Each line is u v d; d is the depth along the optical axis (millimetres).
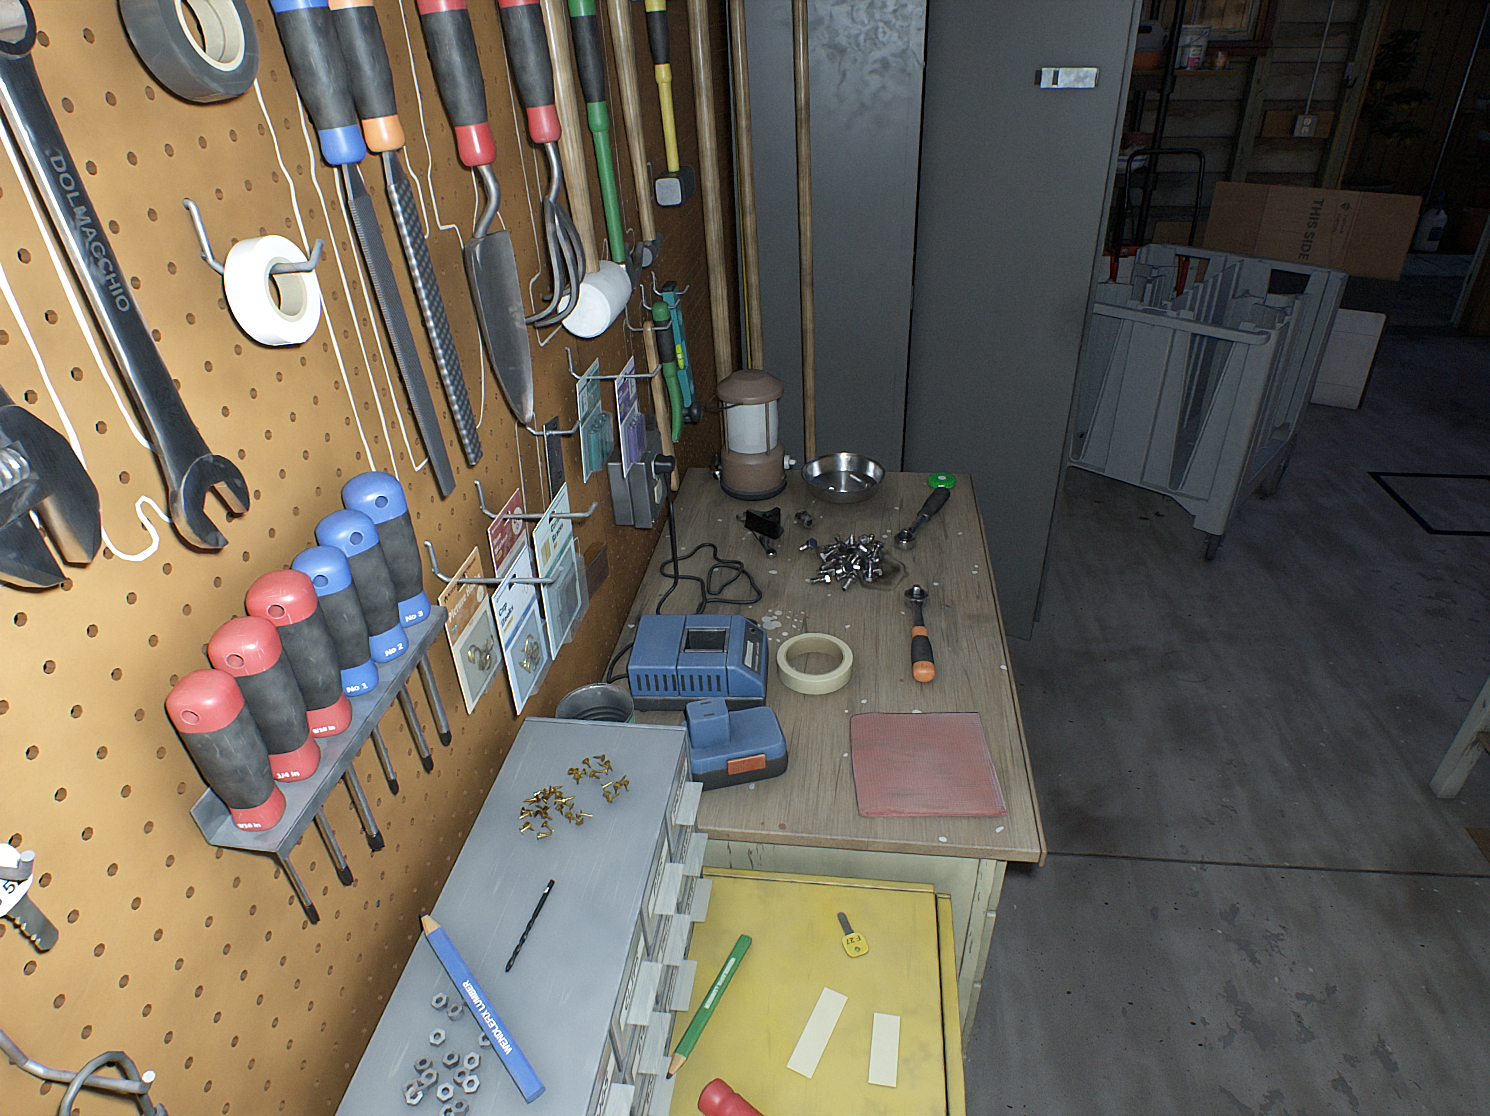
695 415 1375
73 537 326
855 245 2086
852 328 2199
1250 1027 1593
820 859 962
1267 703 2330
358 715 522
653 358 1230
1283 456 3172
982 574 1328
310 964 540
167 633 419
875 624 1233
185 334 423
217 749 407
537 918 642
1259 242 3920
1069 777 2143
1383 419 3832
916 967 833
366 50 499
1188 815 2025
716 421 1999
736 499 1561
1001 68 1816
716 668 1048
